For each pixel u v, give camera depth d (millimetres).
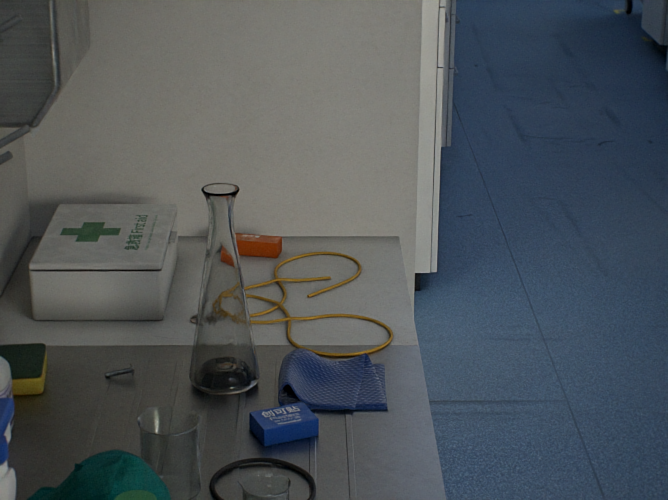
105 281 2053
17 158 2300
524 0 9101
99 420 1784
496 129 6245
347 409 1814
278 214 2408
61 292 2057
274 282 2222
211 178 2384
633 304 4389
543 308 4354
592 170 5687
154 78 2323
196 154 2369
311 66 2321
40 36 1918
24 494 1613
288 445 1726
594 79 7121
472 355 4030
